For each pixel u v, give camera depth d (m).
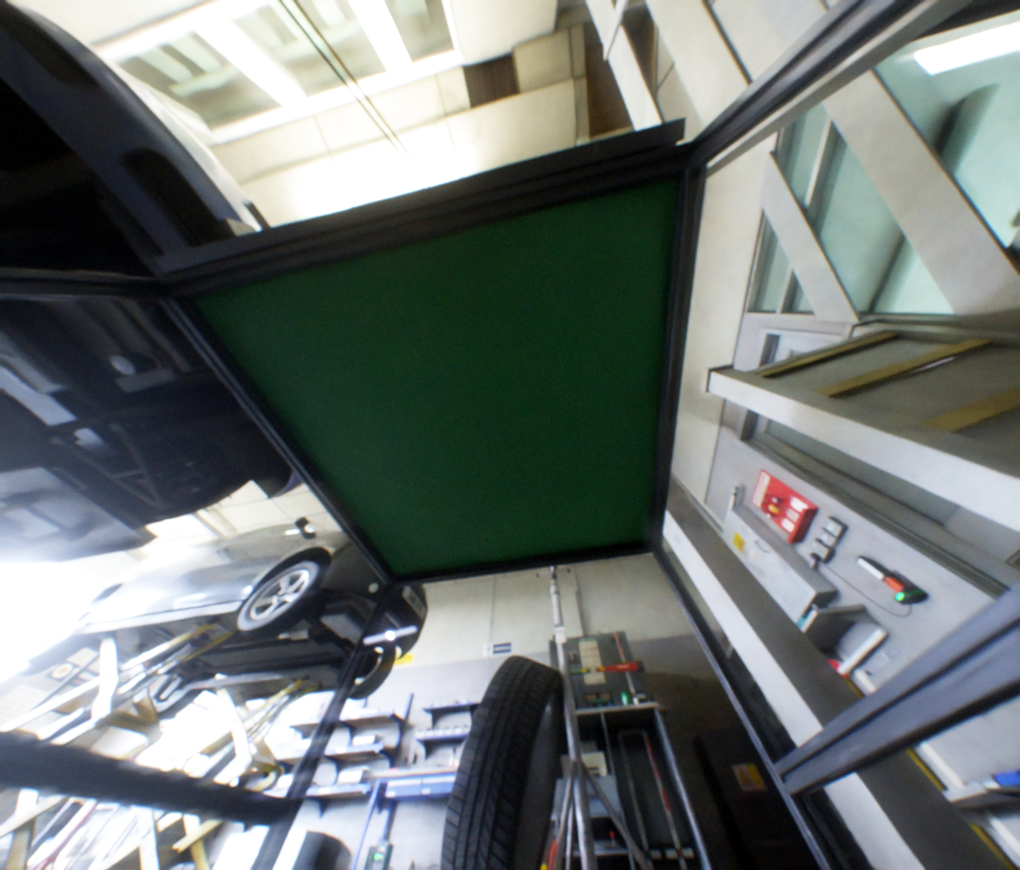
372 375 0.719
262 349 0.678
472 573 1.121
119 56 1.731
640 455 0.873
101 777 0.407
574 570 5.984
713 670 4.077
